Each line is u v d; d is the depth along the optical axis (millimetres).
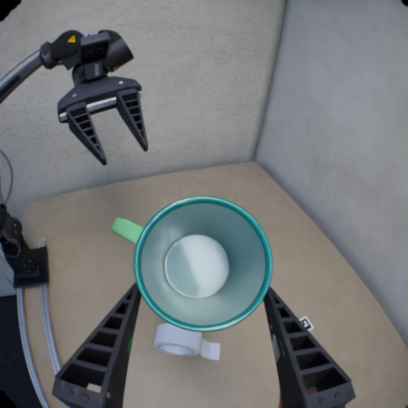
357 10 416
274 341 129
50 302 487
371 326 531
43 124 648
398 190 543
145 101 788
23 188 744
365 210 675
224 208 168
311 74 733
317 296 615
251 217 163
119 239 687
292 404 81
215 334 514
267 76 913
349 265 710
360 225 702
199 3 593
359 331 522
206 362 457
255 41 777
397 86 442
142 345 467
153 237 172
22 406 406
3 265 884
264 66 873
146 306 546
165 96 808
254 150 1168
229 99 924
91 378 90
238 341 505
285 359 107
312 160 855
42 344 391
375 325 532
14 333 855
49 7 352
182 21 628
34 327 416
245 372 444
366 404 320
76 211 742
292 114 887
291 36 740
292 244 758
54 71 549
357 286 646
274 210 873
